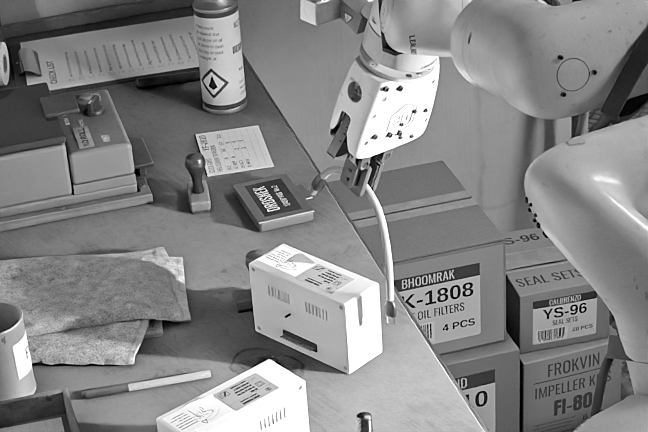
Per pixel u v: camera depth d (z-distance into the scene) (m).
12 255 2.057
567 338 2.832
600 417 1.121
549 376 2.827
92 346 1.841
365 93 1.584
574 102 1.214
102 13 2.716
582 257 1.127
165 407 1.754
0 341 1.726
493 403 2.791
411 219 2.745
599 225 1.111
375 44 1.565
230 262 2.013
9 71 2.567
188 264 2.015
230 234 2.074
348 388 1.767
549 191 1.138
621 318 1.135
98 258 1.977
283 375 1.636
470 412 1.716
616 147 1.153
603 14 1.212
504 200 3.152
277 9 2.828
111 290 1.909
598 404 1.178
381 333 1.858
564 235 1.133
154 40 2.627
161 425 1.579
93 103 2.200
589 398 2.880
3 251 2.068
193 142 2.307
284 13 2.836
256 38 2.843
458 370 2.736
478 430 1.688
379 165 1.689
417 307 2.687
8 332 1.727
